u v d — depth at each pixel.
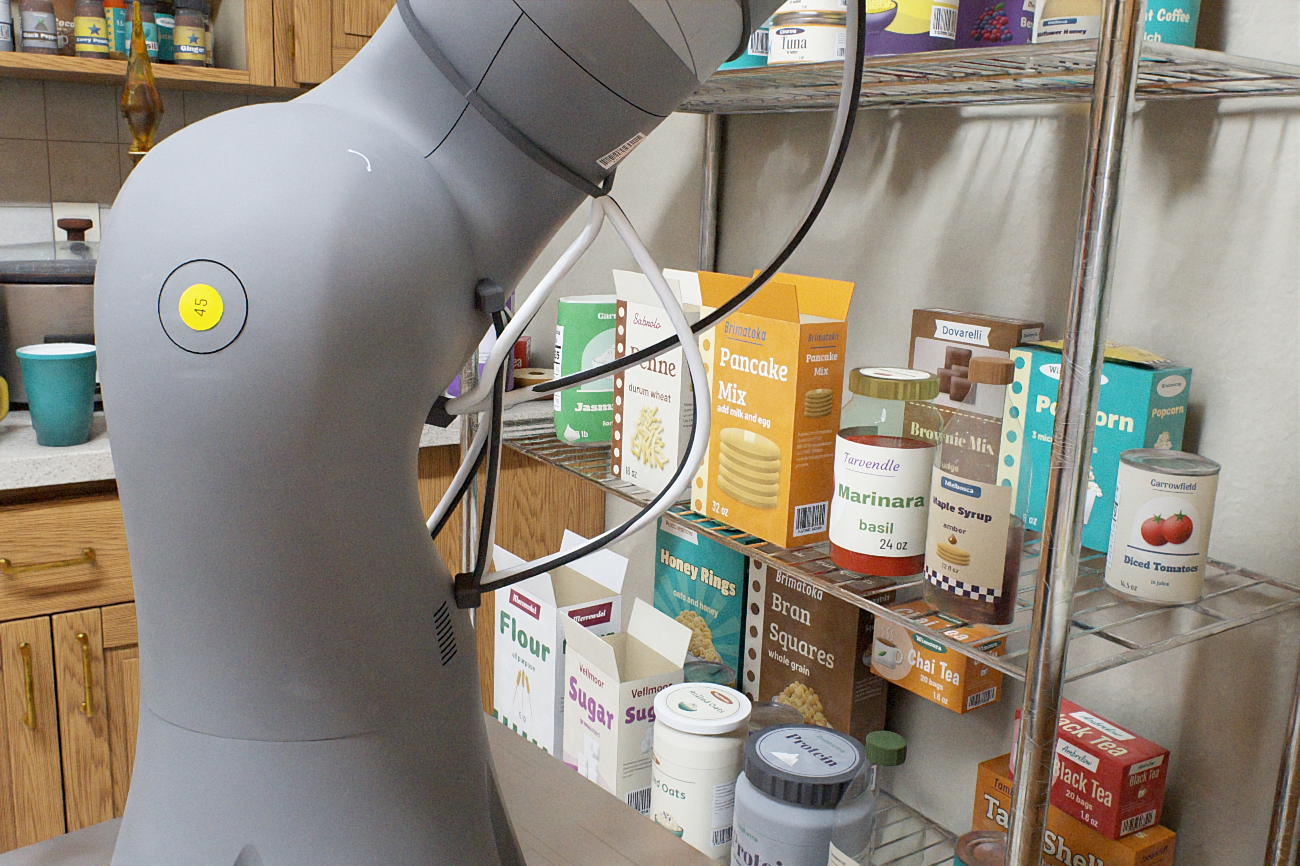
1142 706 1.152
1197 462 0.948
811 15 0.963
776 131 1.529
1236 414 1.047
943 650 1.232
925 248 1.333
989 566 0.855
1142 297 1.113
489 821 0.618
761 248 1.574
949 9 0.885
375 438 0.506
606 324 1.366
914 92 1.158
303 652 0.526
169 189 0.483
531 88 0.512
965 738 1.347
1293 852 1.018
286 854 0.543
